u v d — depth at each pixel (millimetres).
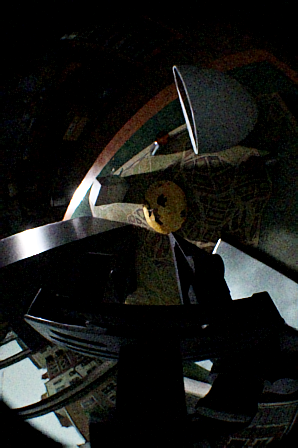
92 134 1264
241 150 146
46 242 187
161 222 219
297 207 125
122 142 255
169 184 201
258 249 170
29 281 137
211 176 181
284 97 73
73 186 1816
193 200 207
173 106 170
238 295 192
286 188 128
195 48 342
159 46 317
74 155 1275
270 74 59
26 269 133
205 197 195
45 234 228
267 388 101
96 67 351
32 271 142
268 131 114
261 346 156
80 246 209
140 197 264
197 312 64
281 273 147
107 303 68
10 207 1978
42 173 1350
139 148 233
